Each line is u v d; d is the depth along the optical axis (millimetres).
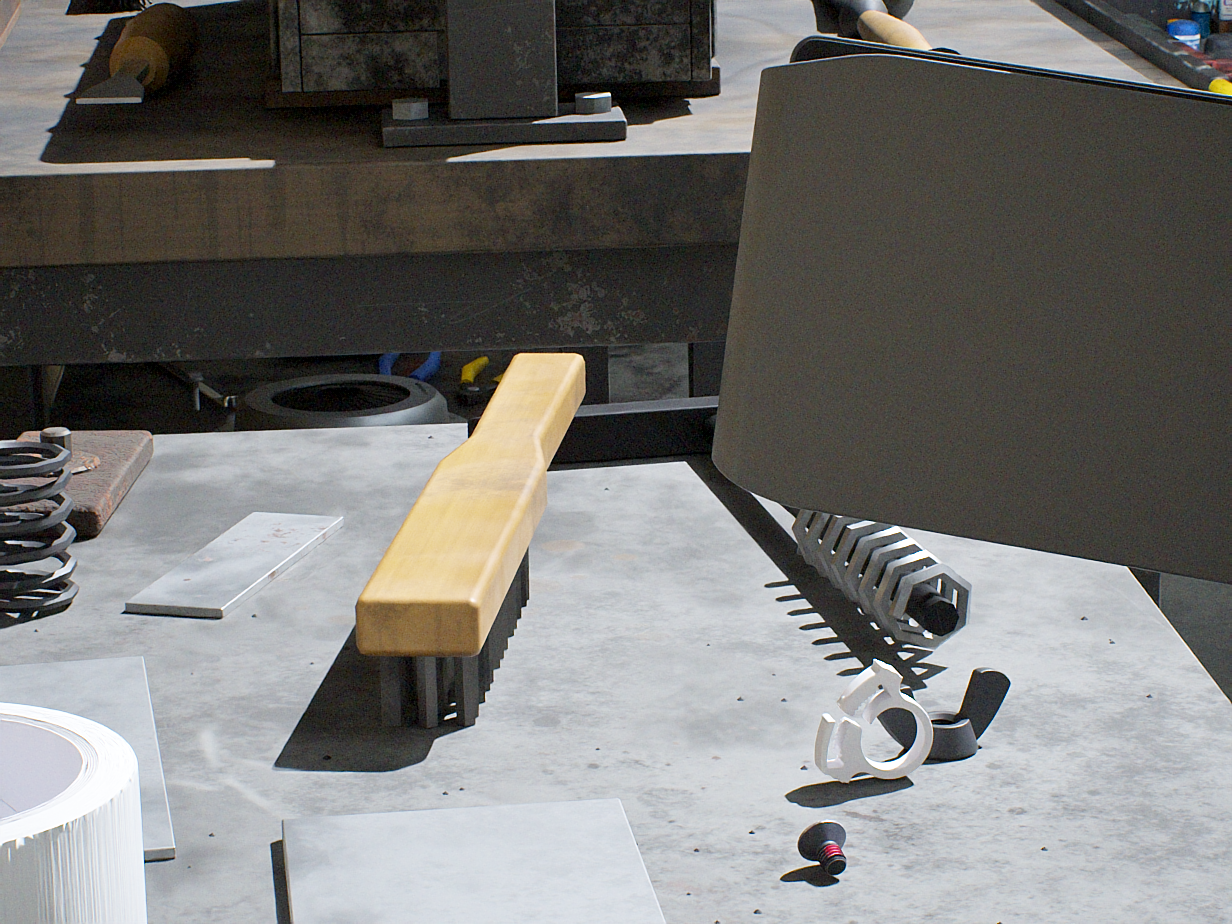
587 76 1361
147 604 1013
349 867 801
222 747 899
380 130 1341
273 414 3204
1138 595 1011
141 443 1168
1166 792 853
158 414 3383
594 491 1134
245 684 948
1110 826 831
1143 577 1354
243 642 985
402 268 1303
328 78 1354
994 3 1667
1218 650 3588
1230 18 10523
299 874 798
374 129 1343
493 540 940
